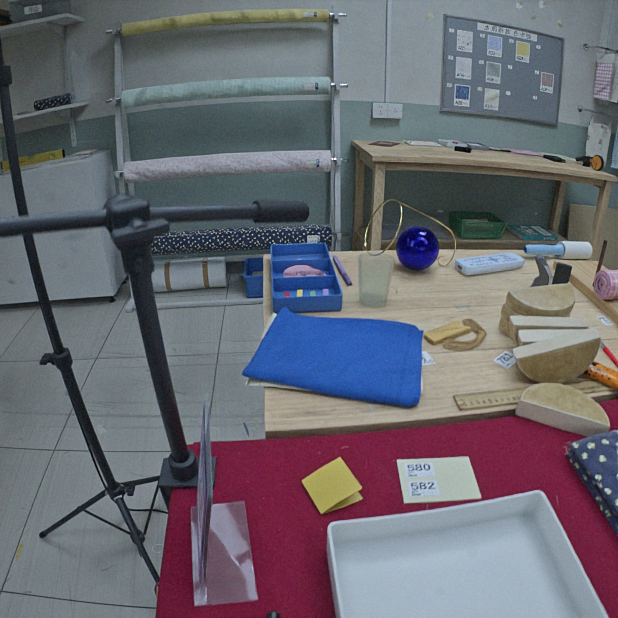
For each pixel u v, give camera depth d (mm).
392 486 482
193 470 478
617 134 2408
